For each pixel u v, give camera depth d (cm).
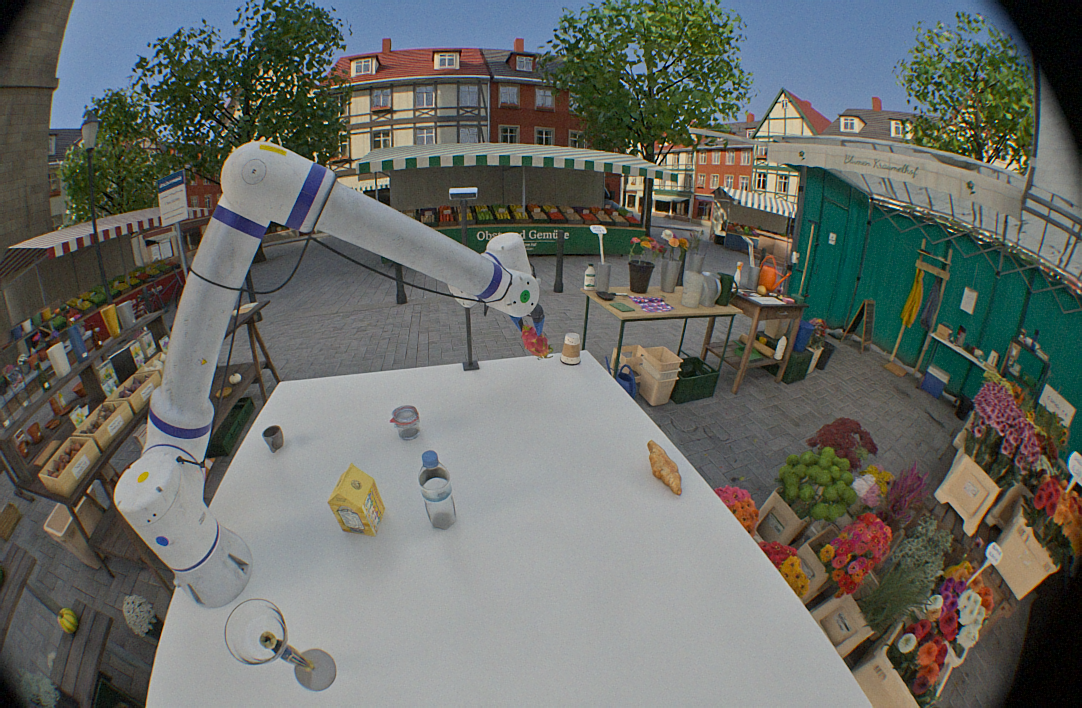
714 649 37.5
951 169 62.4
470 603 50.2
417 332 358.8
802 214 279.6
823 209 281.9
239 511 60.9
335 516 59.2
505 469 81.7
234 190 33.8
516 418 100.6
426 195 859.2
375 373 124.0
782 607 40.5
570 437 92.6
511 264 86.5
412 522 66.1
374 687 33.9
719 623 41.7
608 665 38.8
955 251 166.6
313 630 40.8
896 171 108.3
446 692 35.0
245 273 50.5
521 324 110.2
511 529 65.6
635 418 99.6
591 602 50.0
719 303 217.9
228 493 64.9
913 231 233.0
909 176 98.9
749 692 28.1
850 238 318.1
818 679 24.3
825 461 94.2
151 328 145.5
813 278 325.9
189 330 43.3
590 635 44.1
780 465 169.1
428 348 323.5
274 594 45.1
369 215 48.8
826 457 95.0
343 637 41.0
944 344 183.3
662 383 225.1
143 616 53.7
